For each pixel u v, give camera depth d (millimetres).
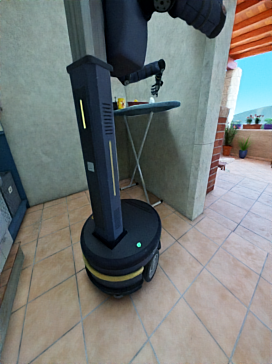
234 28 2989
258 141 4348
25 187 1365
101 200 550
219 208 1367
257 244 950
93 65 391
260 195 1603
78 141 1576
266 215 1251
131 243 633
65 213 1317
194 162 1045
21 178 1326
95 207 596
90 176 546
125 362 480
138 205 930
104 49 424
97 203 574
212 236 1026
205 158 1043
